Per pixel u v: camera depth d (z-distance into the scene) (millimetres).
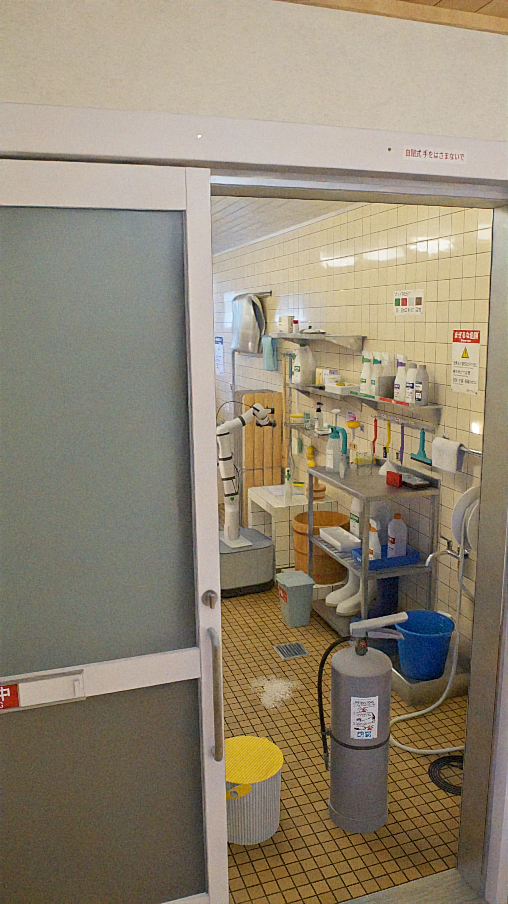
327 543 3888
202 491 1467
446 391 3308
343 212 4190
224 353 6946
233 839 2267
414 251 3479
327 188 1471
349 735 2247
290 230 5023
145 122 1273
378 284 3858
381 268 3812
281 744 2813
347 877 2117
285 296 5231
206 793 1605
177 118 1290
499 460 1810
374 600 3935
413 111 1509
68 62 1275
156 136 1284
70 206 1284
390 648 3446
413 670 3222
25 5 1234
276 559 4531
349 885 2087
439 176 1493
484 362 3014
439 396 3369
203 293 1392
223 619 4015
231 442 6944
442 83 1519
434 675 3214
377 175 1479
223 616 4055
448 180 1538
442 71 1514
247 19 1363
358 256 4058
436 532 3457
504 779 1898
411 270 3520
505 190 1618
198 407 1431
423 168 1466
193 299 1388
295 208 4164
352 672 2207
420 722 2947
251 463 5408
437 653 3175
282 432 5516
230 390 6759
